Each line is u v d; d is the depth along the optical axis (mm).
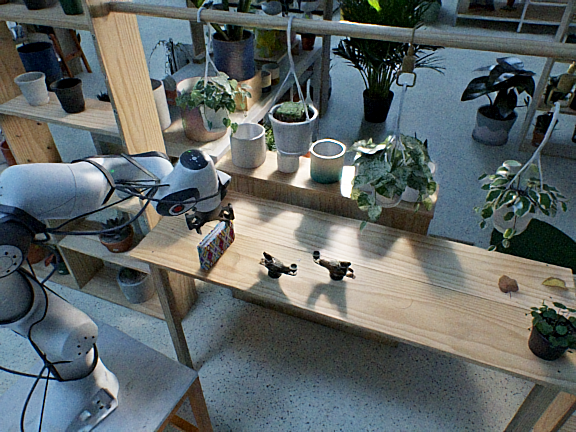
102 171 895
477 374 1856
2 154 1911
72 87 1479
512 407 1743
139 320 2104
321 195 1586
